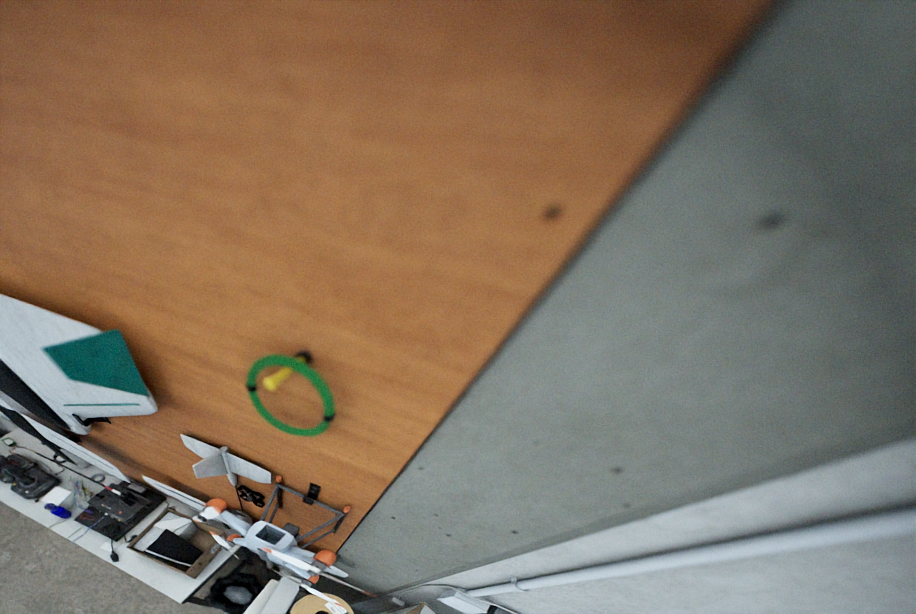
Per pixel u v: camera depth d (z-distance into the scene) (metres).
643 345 0.212
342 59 0.164
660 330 0.201
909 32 0.108
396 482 0.487
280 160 0.212
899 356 0.167
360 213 0.216
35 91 0.246
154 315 0.406
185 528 1.231
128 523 1.316
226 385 0.464
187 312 0.374
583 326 0.218
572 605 0.606
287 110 0.190
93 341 0.393
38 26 0.211
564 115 0.148
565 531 0.403
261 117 0.198
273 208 0.238
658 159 0.151
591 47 0.132
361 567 0.971
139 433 0.842
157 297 0.376
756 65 0.124
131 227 0.310
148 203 0.281
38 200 0.335
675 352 0.207
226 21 0.171
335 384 0.361
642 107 0.138
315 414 0.425
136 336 0.465
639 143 0.145
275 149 0.208
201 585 1.280
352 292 0.264
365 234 0.225
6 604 1.946
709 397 0.219
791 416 0.207
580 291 0.203
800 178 0.139
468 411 0.319
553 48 0.136
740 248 0.161
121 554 1.305
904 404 0.180
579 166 0.158
